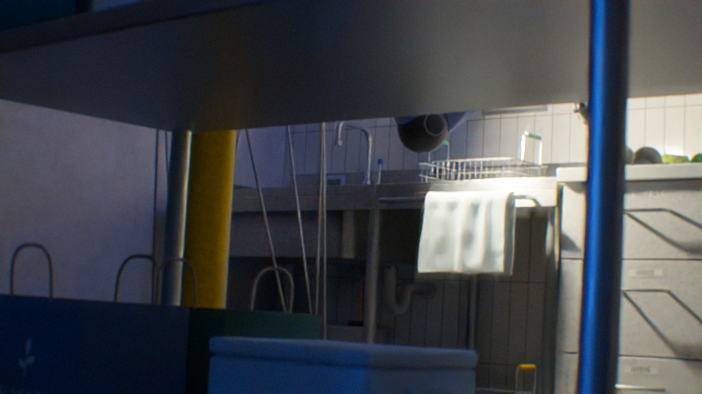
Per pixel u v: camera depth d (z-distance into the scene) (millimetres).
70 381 1706
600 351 1109
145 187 4191
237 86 1948
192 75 1872
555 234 3223
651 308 2981
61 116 3923
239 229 4053
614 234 1120
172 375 1840
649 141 3722
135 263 4148
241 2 1430
